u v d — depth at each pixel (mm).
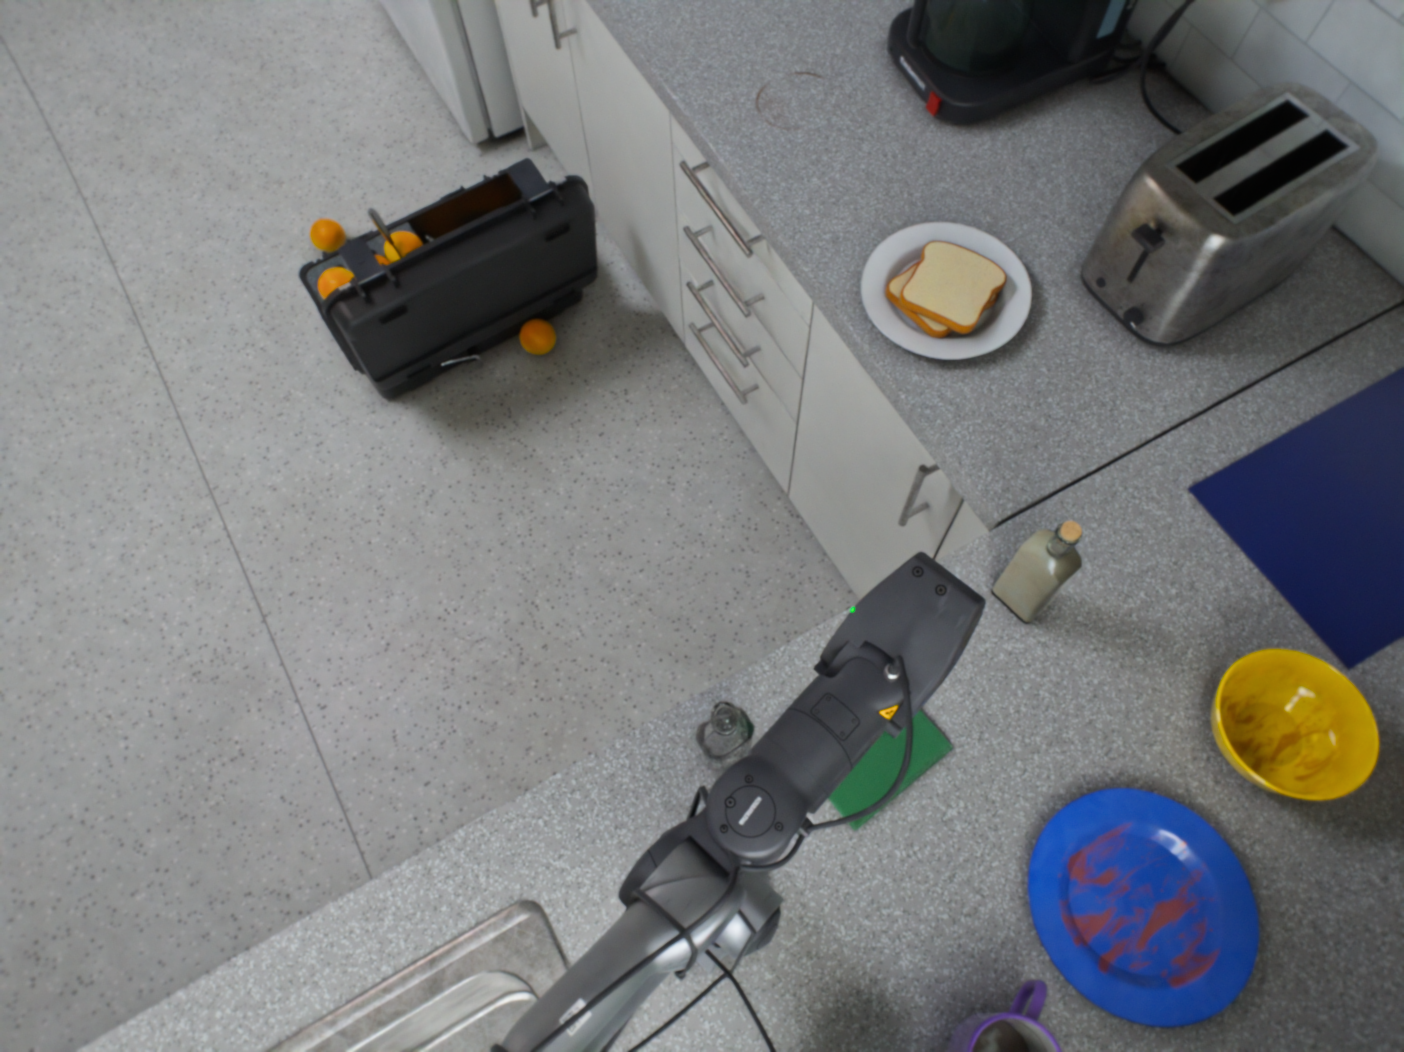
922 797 1034
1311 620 1110
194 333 2371
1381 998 962
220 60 2736
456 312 2000
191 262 2457
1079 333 1269
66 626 2074
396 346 1982
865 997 959
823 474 1760
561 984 638
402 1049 1060
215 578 2115
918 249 1310
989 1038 938
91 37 2763
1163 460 1194
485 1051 1093
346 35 2776
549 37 1986
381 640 2057
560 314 2390
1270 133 1210
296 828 1906
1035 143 1400
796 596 2091
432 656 2042
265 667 2035
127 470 2222
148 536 2156
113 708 2003
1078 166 1382
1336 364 1248
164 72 2716
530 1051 595
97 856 1889
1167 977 958
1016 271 1288
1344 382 1237
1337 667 1090
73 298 2413
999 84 1386
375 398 2296
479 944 977
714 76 1457
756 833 704
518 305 2117
